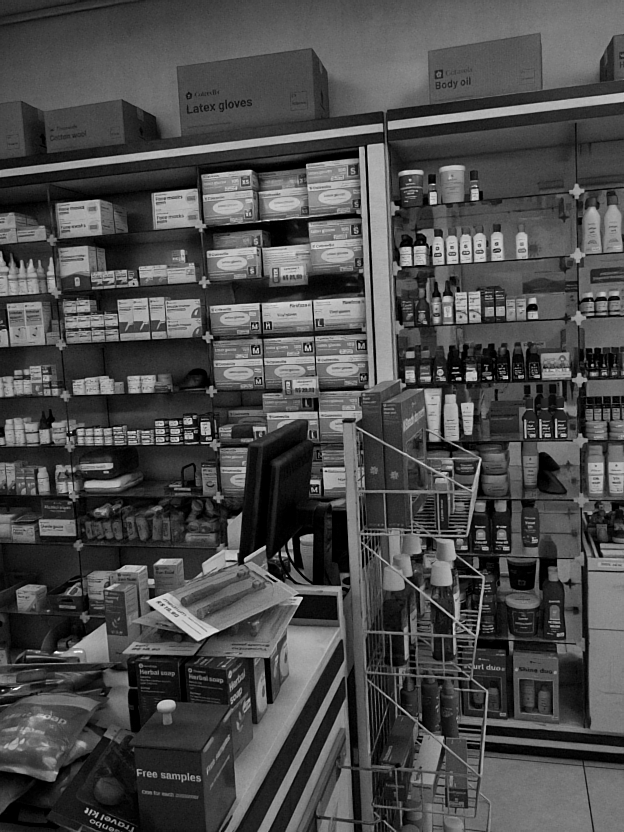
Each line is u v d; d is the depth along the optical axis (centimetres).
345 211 264.5
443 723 161.5
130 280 288.8
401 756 144.5
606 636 254.8
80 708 94.3
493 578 267.1
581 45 267.6
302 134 260.9
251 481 134.4
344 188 263.7
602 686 257.0
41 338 301.1
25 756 84.2
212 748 80.3
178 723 82.5
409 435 143.1
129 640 121.6
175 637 100.3
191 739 79.1
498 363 257.5
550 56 270.5
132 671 102.0
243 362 280.2
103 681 118.8
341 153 266.0
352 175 262.8
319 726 119.6
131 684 102.3
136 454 317.4
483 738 149.0
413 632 148.3
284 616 108.7
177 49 305.3
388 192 257.0
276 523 139.2
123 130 282.7
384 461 138.0
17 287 303.4
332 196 265.1
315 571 147.3
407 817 155.7
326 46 290.1
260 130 264.7
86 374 330.6
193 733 80.3
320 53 291.0
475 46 249.1
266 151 265.0
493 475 262.5
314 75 264.3
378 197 256.2
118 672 121.7
